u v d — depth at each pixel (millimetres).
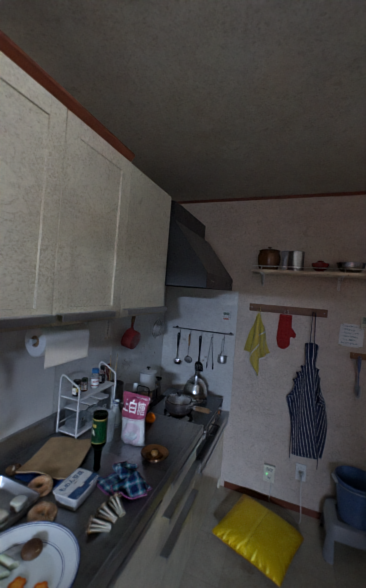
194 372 2361
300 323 2070
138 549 931
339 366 1966
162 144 1515
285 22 791
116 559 745
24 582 654
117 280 1172
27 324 742
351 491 1658
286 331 2078
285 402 2090
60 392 1332
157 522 1069
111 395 1599
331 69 941
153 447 1248
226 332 2271
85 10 800
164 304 2460
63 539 759
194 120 1279
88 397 1483
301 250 2084
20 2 791
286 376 2093
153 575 1068
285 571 1527
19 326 720
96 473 1000
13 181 721
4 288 718
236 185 2012
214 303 2316
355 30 800
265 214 2191
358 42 836
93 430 1069
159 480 1056
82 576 691
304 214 2085
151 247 1439
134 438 1269
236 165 1698
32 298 799
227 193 2188
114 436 1338
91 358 1580
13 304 745
